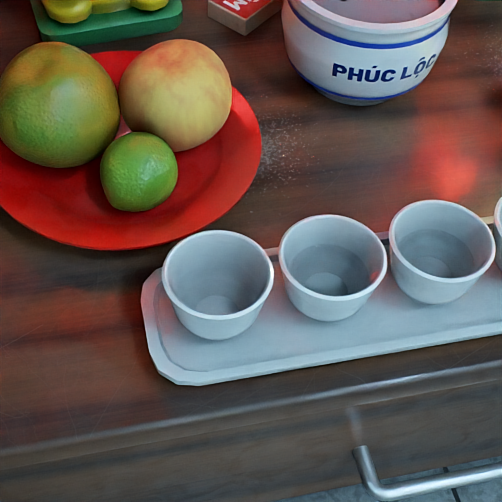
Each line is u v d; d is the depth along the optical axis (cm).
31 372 43.6
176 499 51.7
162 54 49.4
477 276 42.3
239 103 54.5
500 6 65.4
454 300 46.2
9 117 47.2
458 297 44.3
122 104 49.7
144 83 48.3
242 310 40.2
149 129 49.5
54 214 48.6
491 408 51.4
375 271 43.1
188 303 44.2
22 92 46.7
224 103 50.2
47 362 44.0
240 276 44.5
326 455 51.5
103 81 48.6
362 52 51.8
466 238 45.5
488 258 43.0
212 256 44.1
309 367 44.6
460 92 58.9
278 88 58.2
